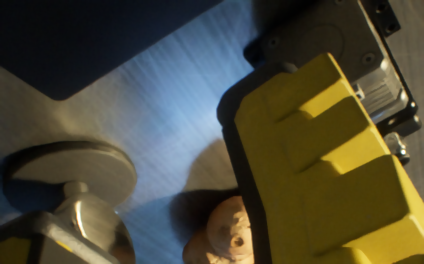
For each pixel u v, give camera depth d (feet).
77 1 0.553
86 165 0.919
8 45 0.574
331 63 0.253
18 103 0.787
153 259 1.330
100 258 0.353
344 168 0.235
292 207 0.224
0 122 0.809
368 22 0.727
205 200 1.162
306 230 0.214
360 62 0.717
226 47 0.807
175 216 1.184
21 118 0.814
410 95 0.801
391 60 0.825
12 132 0.833
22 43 0.577
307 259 0.207
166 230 1.226
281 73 0.272
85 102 0.823
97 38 0.598
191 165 1.039
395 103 0.784
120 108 0.854
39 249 0.314
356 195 0.208
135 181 0.998
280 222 0.224
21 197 0.943
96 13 0.571
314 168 0.228
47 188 0.942
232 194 1.172
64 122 0.846
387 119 0.816
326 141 0.229
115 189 1.001
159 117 0.898
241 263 1.202
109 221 0.935
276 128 0.252
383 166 0.208
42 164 0.885
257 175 0.248
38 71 0.614
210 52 0.807
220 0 0.601
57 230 0.329
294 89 0.256
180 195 1.118
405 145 0.841
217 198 1.169
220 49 0.807
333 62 0.255
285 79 0.263
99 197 0.938
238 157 0.264
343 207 0.208
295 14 0.790
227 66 0.841
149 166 1.004
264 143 0.252
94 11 0.568
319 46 0.749
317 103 0.251
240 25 0.779
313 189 0.220
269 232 0.230
